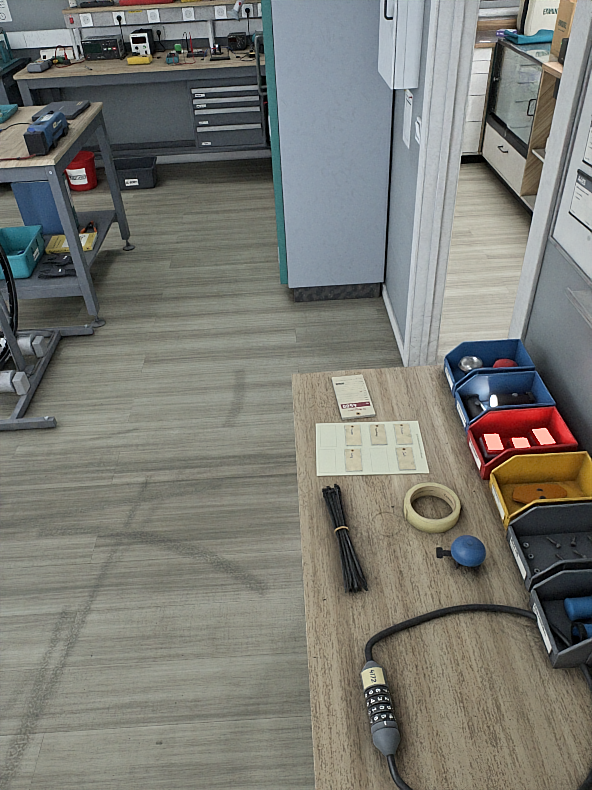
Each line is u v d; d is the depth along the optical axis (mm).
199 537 2163
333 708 806
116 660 1817
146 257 3971
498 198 4485
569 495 1068
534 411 1149
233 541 2142
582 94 1047
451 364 1366
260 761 1583
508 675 830
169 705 1706
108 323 3341
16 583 2046
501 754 753
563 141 1137
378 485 1112
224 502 2286
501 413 1147
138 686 1753
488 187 4665
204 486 2355
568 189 1129
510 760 748
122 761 1598
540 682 820
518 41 4199
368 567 975
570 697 803
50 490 2375
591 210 1044
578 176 1082
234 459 2464
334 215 3106
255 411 2695
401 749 763
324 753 763
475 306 3308
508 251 3805
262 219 4376
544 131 3974
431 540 1011
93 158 4938
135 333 3248
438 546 1001
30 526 2237
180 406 2747
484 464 1094
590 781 718
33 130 2744
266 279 3659
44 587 2029
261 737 1629
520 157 4198
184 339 3180
